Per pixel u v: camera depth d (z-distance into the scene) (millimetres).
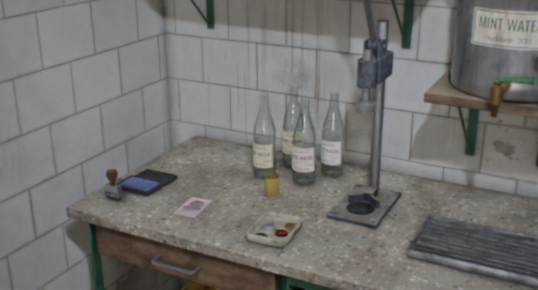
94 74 1913
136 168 1990
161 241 1626
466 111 1817
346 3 1874
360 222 1648
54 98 1787
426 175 1930
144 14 2074
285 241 1543
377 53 1588
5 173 1677
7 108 1650
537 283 1384
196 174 1948
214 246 1555
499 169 1827
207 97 2193
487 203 1768
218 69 2138
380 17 1842
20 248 1765
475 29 1469
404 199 1791
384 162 1978
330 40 1931
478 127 1816
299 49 1986
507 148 1799
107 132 2005
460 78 1537
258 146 1879
